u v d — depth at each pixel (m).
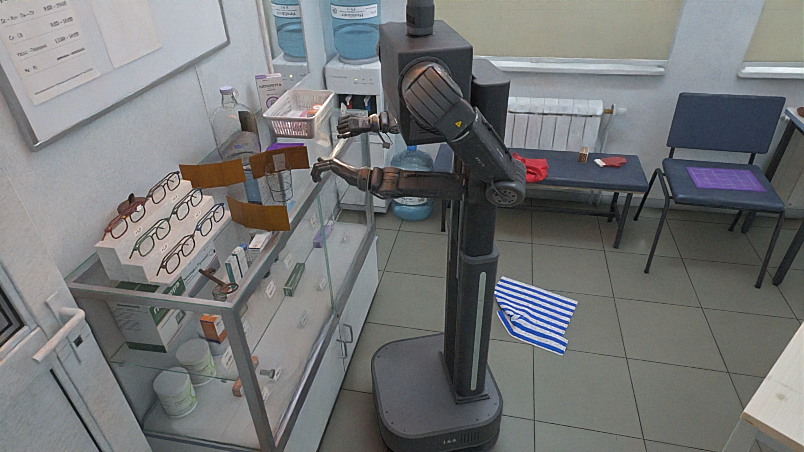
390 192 1.292
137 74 1.414
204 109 1.755
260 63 2.116
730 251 2.878
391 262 2.872
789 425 1.251
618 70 2.810
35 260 1.026
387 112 1.761
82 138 1.267
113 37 1.319
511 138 3.086
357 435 1.986
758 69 2.721
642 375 2.190
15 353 1.001
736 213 3.180
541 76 2.958
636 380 2.169
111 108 1.327
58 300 1.080
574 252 2.905
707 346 2.315
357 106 2.997
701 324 2.426
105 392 1.250
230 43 1.849
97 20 1.266
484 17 2.827
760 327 2.404
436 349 2.008
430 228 3.141
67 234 1.250
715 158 3.023
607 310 2.516
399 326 2.459
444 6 2.838
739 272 2.729
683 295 2.592
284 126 1.974
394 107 1.200
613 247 2.925
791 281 2.662
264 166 1.636
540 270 2.780
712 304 2.535
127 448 1.350
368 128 1.753
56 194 1.209
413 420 1.750
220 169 1.569
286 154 1.650
